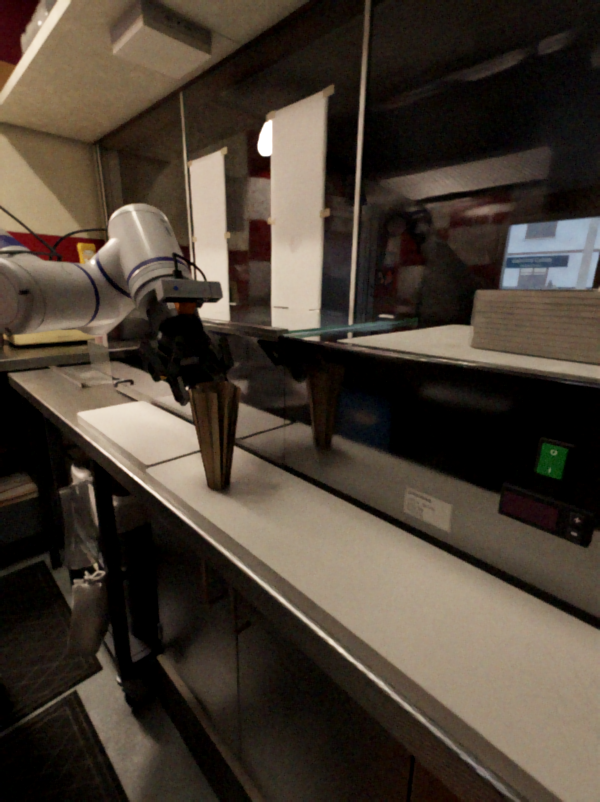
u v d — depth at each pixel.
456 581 0.419
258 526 0.507
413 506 0.495
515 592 0.407
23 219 1.867
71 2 0.984
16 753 0.993
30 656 1.236
